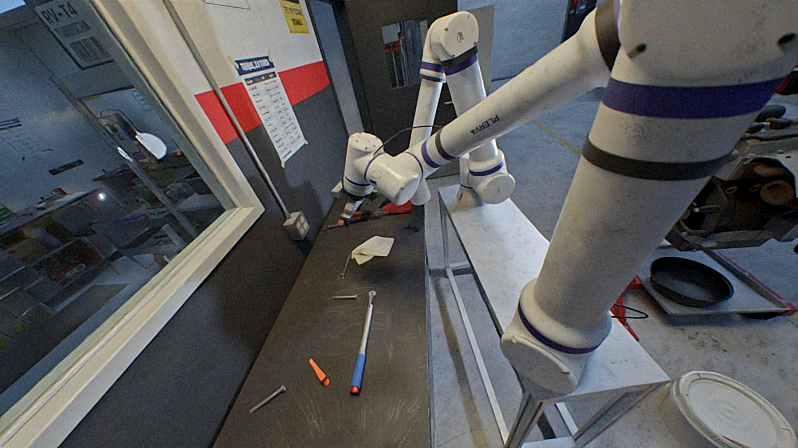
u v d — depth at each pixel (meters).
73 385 0.474
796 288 1.540
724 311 1.336
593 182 0.294
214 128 0.817
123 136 3.899
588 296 0.378
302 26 1.504
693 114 0.208
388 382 0.733
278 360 0.853
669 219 0.275
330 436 0.656
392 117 3.037
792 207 0.953
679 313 1.386
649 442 1.142
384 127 3.110
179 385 0.637
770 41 0.159
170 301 0.630
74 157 3.529
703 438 1.008
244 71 0.978
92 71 0.835
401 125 3.097
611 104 0.253
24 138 3.108
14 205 2.987
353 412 0.689
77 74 0.845
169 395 0.613
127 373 0.538
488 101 0.483
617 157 0.259
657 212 0.268
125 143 3.974
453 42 0.753
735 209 1.123
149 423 0.567
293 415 0.711
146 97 0.723
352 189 0.748
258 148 1.017
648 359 0.669
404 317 0.893
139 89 0.710
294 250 1.197
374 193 0.967
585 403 1.293
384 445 0.620
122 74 0.834
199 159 0.826
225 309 0.791
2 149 2.942
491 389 1.303
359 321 0.915
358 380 0.727
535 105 0.421
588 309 0.396
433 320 1.823
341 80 3.167
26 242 2.684
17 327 1.542
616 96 0.246
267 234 1.019
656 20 0.185
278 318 0.995
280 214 1.117
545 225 2.389
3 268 2.476
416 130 1.076
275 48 1.205
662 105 0.216
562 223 0.365
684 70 0.188
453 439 1.278
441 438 1.290
